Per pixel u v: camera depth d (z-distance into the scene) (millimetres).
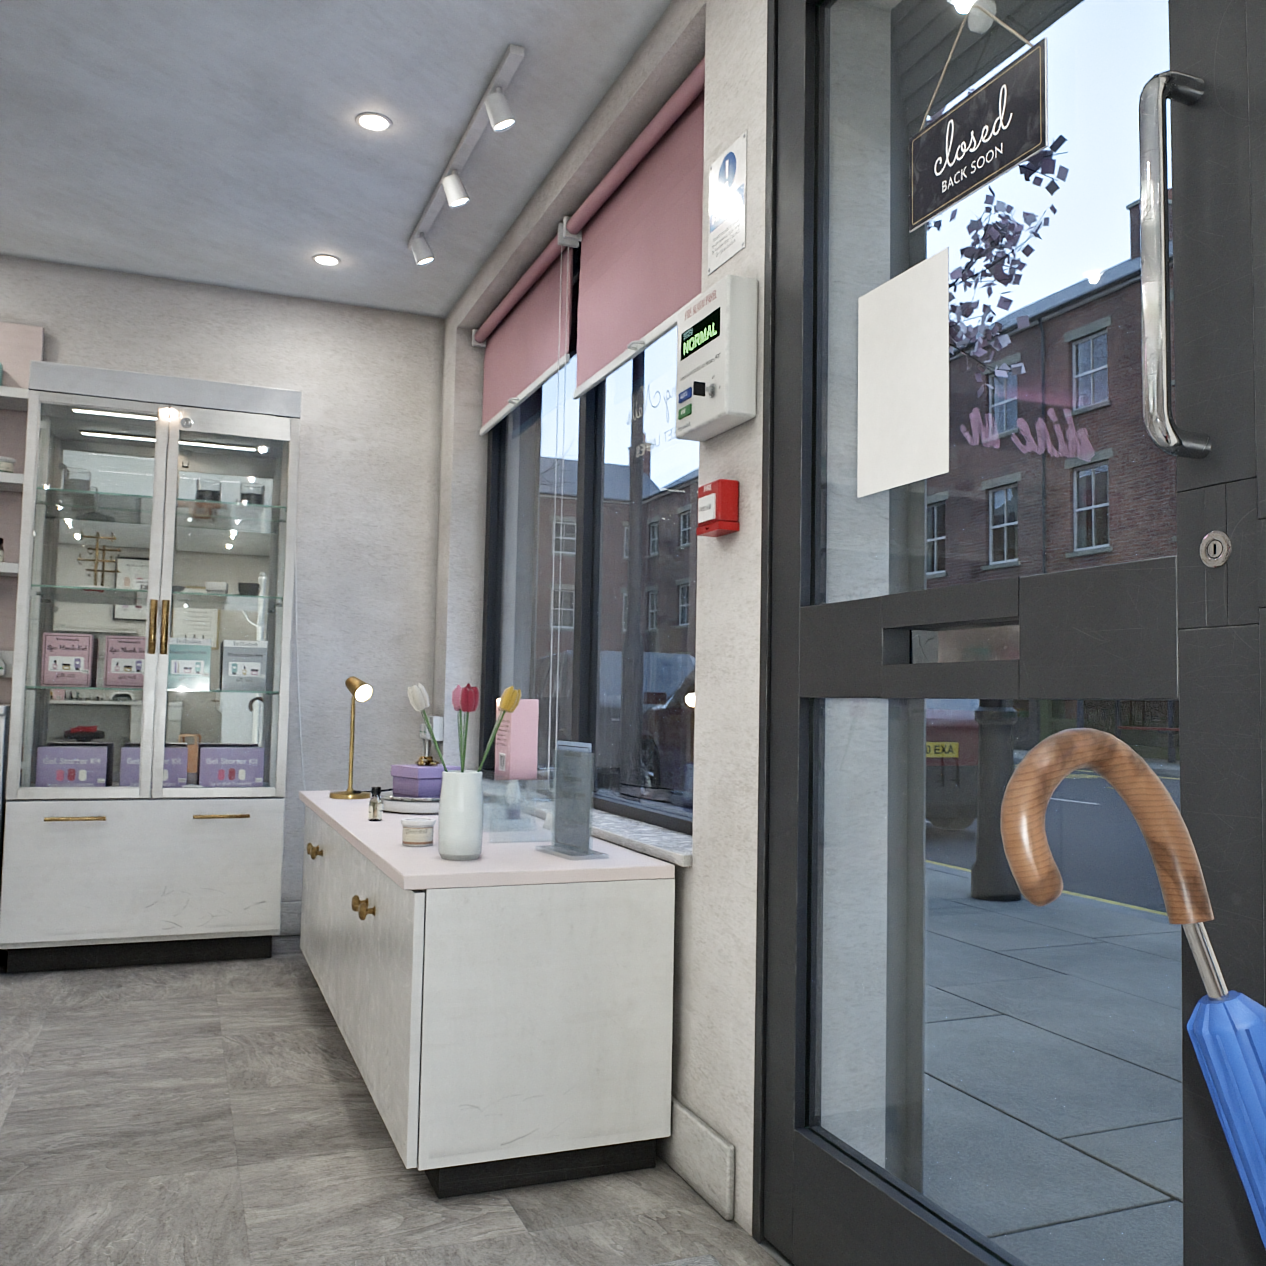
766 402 1861
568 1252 1724
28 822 3336
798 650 1742
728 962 1904
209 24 2432
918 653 1535
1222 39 1057
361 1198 1895
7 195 3292
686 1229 1808
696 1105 1994
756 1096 1790
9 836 3316
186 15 2400
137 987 3223
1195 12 1088
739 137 1997
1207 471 1055
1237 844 1007
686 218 2448
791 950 1722
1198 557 1060
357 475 4149
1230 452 1032
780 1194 1719
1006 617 1314
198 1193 1899
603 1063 2001
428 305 4163
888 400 1576
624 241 2802
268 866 3585
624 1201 1906
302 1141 2134
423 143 2944
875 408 1605
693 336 2002
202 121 2848
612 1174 2015
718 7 2107
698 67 2325
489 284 3669
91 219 3452
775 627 1812
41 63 2592
